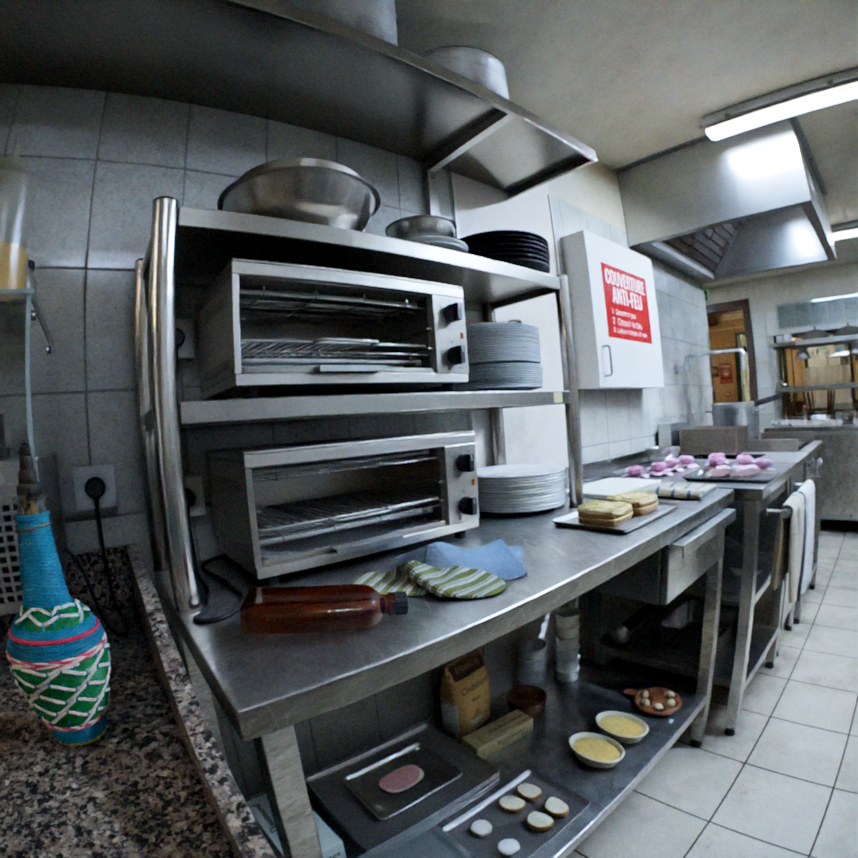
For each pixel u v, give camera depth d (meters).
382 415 1.219
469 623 0.581
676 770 1.187
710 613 1.255
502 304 1.403
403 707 1.260
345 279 0.836
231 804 0.281
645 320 1.937
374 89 0.962
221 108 0.948
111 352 0.838
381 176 1.243
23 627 0.360
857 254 2.967
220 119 0.956
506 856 0.781
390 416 1.254
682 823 0.968
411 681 1.279
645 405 2.144
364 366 0.838
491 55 1.064
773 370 3.684
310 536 0.852
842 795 0.852
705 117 1.542
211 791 0.295
